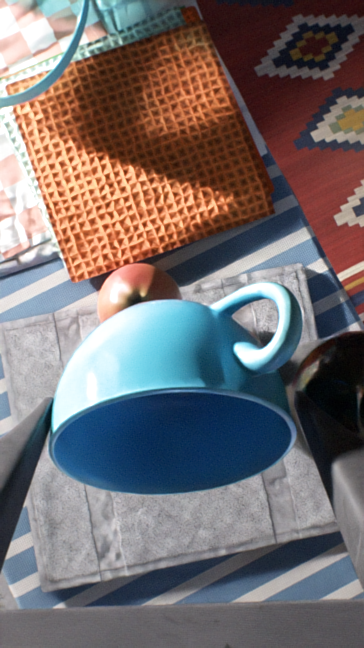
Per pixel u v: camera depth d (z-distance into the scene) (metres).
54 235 0.454
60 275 0.460
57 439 0.211
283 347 0.180
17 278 0.459
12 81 0.466
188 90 0.465
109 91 0.464
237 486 0.440
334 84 1.412
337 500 0.168
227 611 0.113
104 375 0.190
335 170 1.390
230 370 0.190
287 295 0.187
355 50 1.420
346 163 1.392
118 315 0.218
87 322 0.452
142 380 0.183
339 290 0.460
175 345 0.191
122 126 0.461
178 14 0.473
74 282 0.453
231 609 0.113
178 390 0.180
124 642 0.107
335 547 0.440
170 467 0.267
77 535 0.436
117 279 0.394
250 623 0.110
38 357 0.449
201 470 0.264
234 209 0.457
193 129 0.461
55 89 0.463
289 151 1.394
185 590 0.436
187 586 0.437
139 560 0.434
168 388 0.180
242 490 0.440
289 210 0.466
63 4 0.481
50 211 0.453
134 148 0.459
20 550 0.439
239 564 0.438
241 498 0.439
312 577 0.438
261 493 0.439
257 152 0.465
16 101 0.439
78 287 0.459
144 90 0.464
